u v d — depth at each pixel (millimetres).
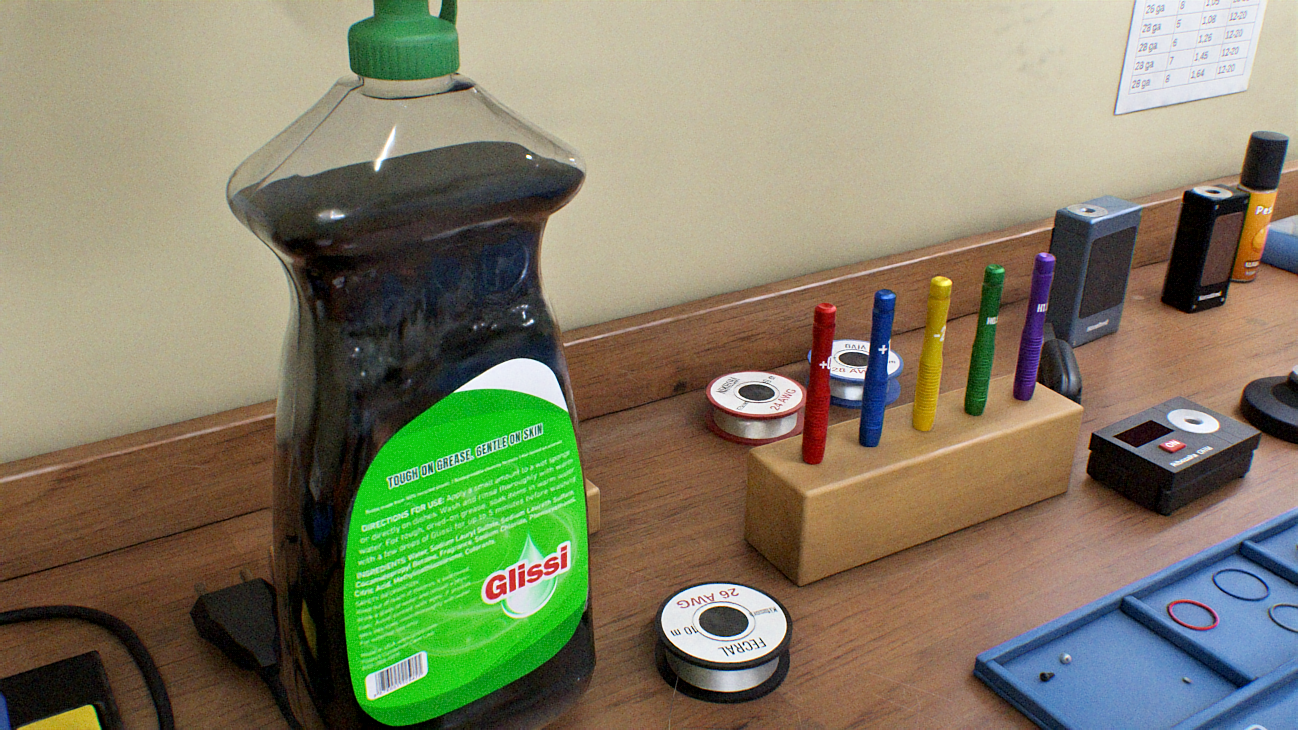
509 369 391
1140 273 891
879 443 561
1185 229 813
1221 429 626
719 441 659
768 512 550
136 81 503
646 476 625
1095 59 813
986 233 814
